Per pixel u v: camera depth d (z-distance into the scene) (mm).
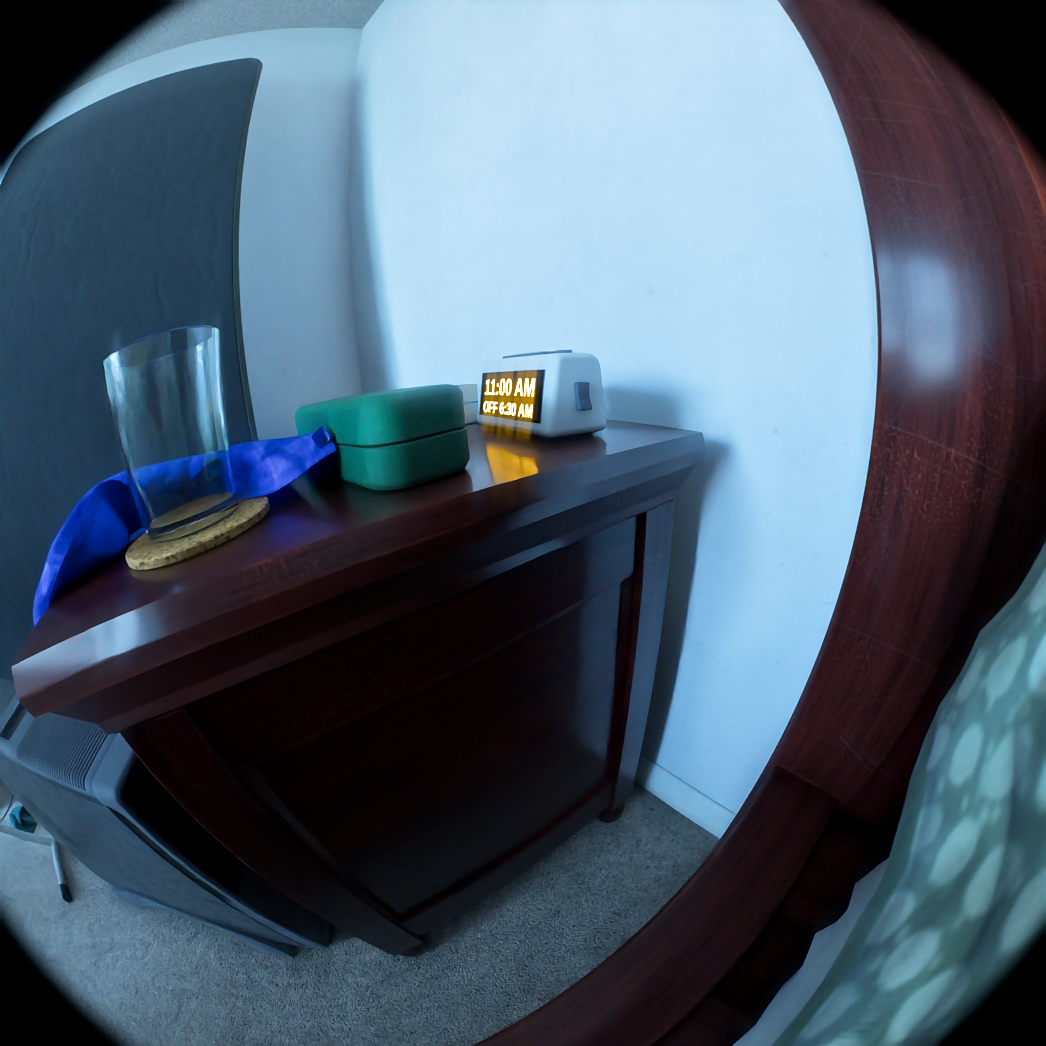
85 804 158
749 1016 89
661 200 324
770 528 378
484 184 506
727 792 518
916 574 149
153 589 124
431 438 213
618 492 284
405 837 299
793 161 197
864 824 195
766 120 186
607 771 515
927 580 144
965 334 90
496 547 235
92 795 153
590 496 253
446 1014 287
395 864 302
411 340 861
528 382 309
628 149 314
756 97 174
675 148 276
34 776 135
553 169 402
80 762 169
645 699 477
